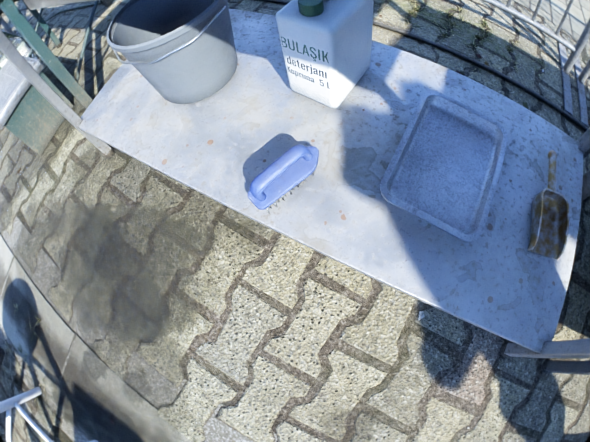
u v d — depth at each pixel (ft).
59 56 4.430
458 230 1.961
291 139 2.326
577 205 1.883
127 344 2.609
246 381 2.422
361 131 2.285
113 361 2.562
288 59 2.089
